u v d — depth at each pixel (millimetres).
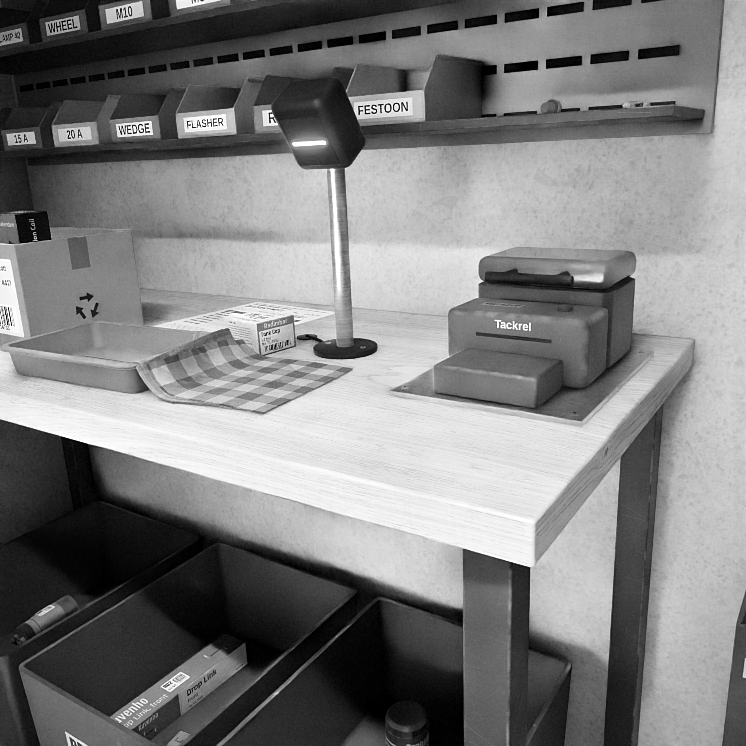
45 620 1515
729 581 1073
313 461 655
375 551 1445
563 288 869
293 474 658
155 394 839
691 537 1087
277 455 672
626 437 741
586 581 1204
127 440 784
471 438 692
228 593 1623
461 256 1175
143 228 1572
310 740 1230
